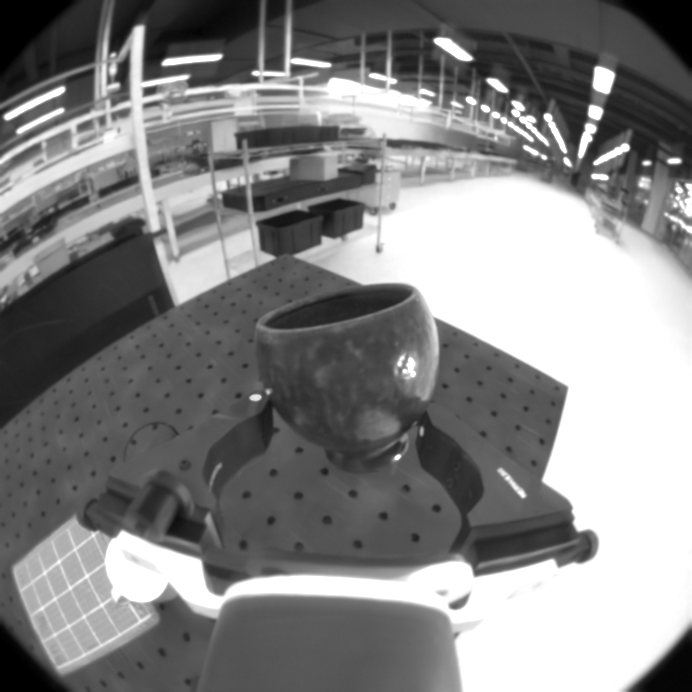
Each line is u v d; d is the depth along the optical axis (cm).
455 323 189.5
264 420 13.1
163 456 8.9
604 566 67.0
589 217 635.5
